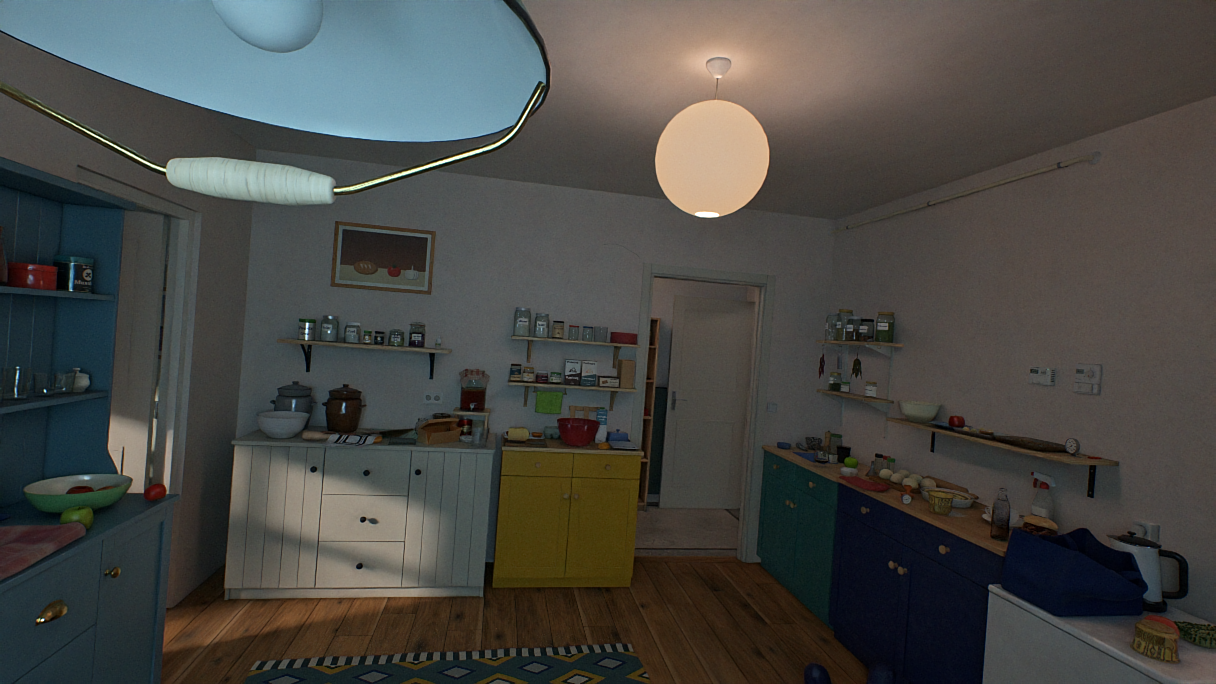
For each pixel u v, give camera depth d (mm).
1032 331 2683
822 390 4056
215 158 341
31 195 1929
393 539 3294
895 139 2676
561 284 3988
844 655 3062
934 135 2596
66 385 2002
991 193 2969
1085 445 2407
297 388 3500
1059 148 2619
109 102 2293
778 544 3944
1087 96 2128
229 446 3550
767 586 3873
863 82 2143
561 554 3581
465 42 436
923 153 2830
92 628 1763
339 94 499
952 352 3145
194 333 3049
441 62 463
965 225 3122
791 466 3833
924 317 3372
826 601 3336
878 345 3559
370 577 3275
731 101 2393
